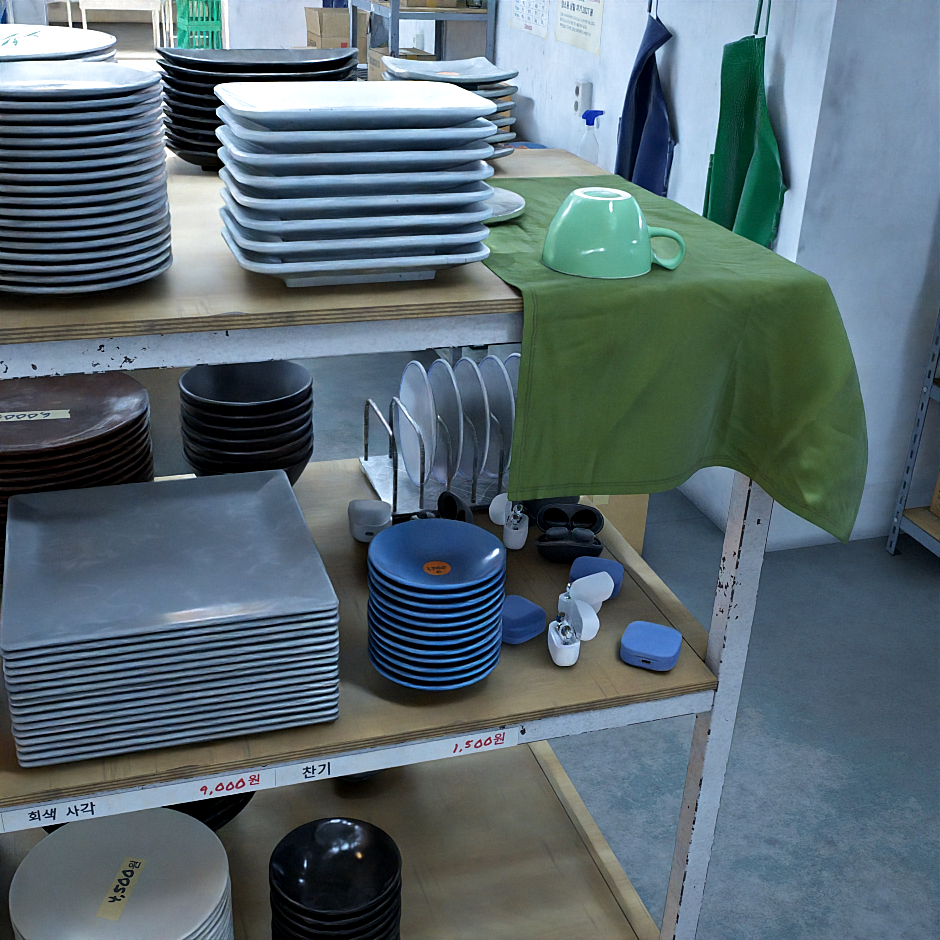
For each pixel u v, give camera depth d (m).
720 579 1.153
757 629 3.140
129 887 1.210
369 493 1.512
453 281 0.953
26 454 1.178
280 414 1.359
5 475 1.208
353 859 1.290
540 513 1.389
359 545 1.389
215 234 1.056
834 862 2.366
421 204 0.889
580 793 2.526
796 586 3.352
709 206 3.226
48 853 1.235
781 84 3.094
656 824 2.448
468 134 0.874
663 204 1.223
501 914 1.457
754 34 3.190
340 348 0.901
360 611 1.260
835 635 3.128
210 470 1.383
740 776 2.596
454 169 0.937
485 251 0.929
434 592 1.066
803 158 3.035
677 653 1.179
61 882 1.212
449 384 1.492
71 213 0.811
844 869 2.349
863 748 2.701
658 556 3.477
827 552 3.541
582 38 4.247
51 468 1.194
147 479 1.315
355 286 0.929
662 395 0.986
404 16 4.924
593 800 2.507
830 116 2.964
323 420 4.281
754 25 3.090
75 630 0.971
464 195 0.893
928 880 2.329
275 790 1.645
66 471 1.206
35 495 1.178
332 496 1.500
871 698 2.878
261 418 1.350
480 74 1.347
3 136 0.795
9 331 0.811
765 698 2.862
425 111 0.856
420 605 1.055
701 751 1.226
